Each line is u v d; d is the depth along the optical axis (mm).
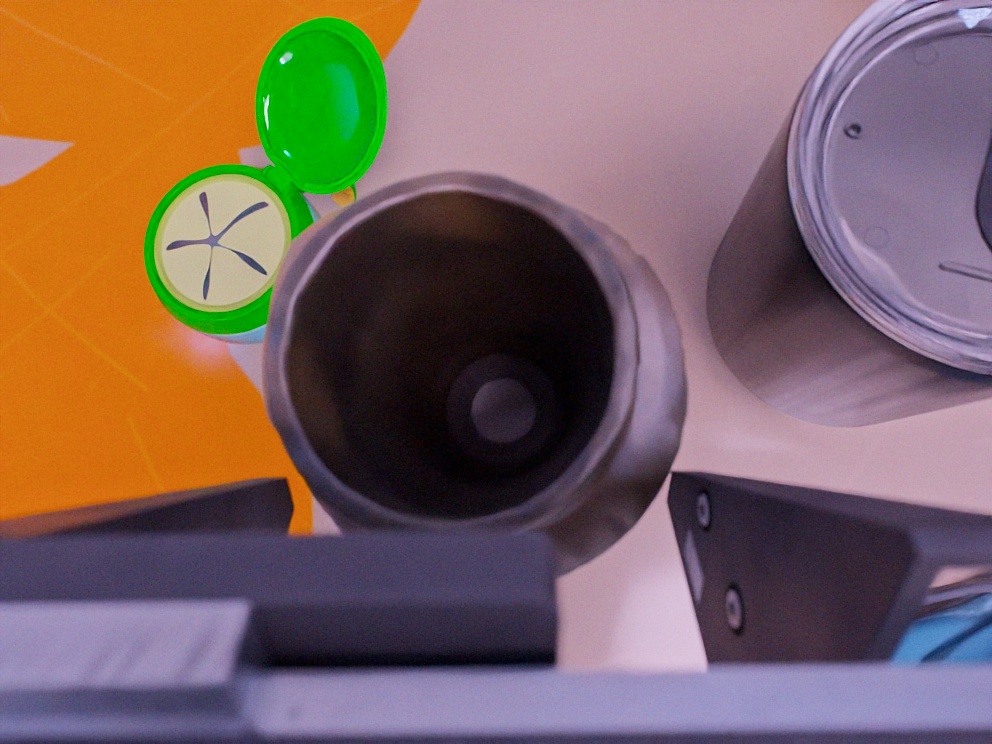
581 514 152
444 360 232
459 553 62
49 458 363
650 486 155
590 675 58
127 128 390
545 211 143
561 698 57
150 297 371
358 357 186
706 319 335
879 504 91
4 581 61
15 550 63
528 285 191
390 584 59
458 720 56
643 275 156
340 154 303
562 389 230
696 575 142
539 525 150
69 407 367
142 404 362
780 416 323
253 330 317
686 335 334
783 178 181
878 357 181
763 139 345
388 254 168
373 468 175
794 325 205
